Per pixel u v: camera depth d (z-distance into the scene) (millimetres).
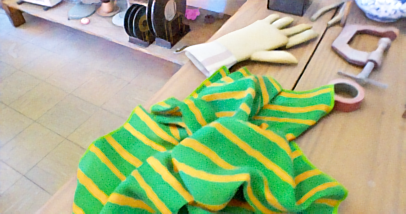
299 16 638
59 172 1298
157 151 403
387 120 421
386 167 368
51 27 2207
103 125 1481
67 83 1731
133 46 1614
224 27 624
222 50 524
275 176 328
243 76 491
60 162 1336
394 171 364
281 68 517
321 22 616
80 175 369
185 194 320
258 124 394
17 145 1420
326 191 318
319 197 311
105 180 363
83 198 353
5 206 1199
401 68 499
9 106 1618
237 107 414
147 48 1588
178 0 1577
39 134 1462
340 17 607
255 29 567
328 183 334
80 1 1858
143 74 1754
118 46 1980
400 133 404
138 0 1998
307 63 531
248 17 647
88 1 2026
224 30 615
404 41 552
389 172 363
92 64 1851
